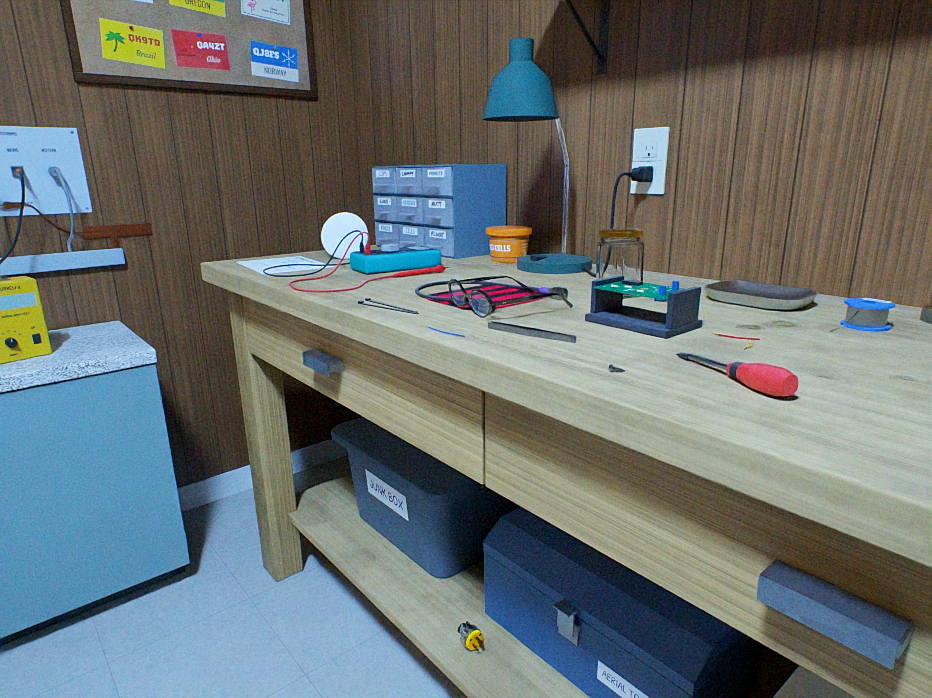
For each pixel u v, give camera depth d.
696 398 0.511
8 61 1.348
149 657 1.276
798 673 0.749
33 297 1.245
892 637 0.390
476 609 1.149
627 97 1.101
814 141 0.882
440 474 1.188
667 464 0.531
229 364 1.826
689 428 0.459
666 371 0.580
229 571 1.547
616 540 0.595
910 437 0.433
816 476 0.392
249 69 1.669
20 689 1.201
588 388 0.538
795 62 0.881
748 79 0.935
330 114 1.862
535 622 1.021
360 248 1.176
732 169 0.981
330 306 0.883
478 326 0.755
